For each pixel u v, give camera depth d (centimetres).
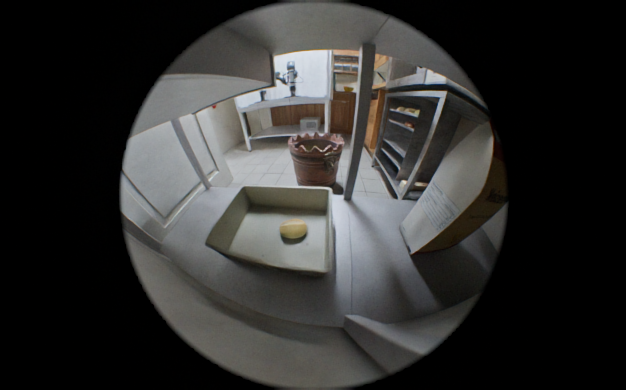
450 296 19.0
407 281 27.3
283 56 132.1
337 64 159.3
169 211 47.5
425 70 27.9
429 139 39.7
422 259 31.5
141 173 28.3
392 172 89.5
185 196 60.4
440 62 12.2
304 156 69.4
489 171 9.5
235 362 5.2
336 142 87.4
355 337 13.0
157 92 6.0
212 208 53.0
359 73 23.6
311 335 20.0
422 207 29.7
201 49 6.4
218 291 25.5
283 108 210.3
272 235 42.5
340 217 49.1
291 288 29.3
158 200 39.9
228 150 199.5
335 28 12.2
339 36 15.0
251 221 47.1
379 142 105.9
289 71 95.7
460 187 16.4
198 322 9.3
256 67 19.1
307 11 7.6
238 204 44.5
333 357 10.2
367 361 8.2
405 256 33.8
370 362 7.8
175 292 13.5
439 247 27.4
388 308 22.6
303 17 9.1
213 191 64.2
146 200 32.4
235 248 37.5
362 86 25.1
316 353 11.4
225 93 24.7
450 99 24.1
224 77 13.0
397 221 45.6
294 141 86.2
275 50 20.7
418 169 50.6
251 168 131.8
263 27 10.3
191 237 38.8
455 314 14.3
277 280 30.9
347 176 48.6
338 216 49.5
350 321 17.9
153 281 10.3
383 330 8.9
